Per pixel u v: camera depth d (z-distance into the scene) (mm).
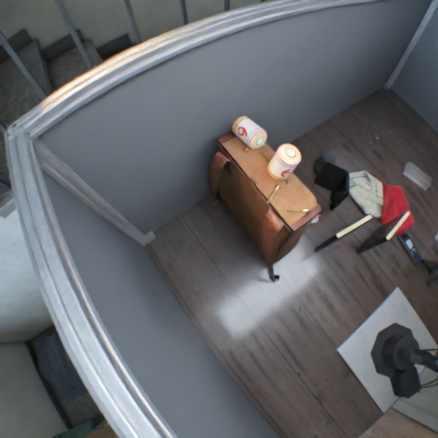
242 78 538
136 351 304
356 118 1101
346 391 700
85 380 175
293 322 799
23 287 956
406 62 995
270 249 585
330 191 964
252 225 772
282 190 559
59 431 1169
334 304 812
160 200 775
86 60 456
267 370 745
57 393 1355
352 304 808
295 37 505
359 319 788
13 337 1297
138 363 284
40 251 218
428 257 849
